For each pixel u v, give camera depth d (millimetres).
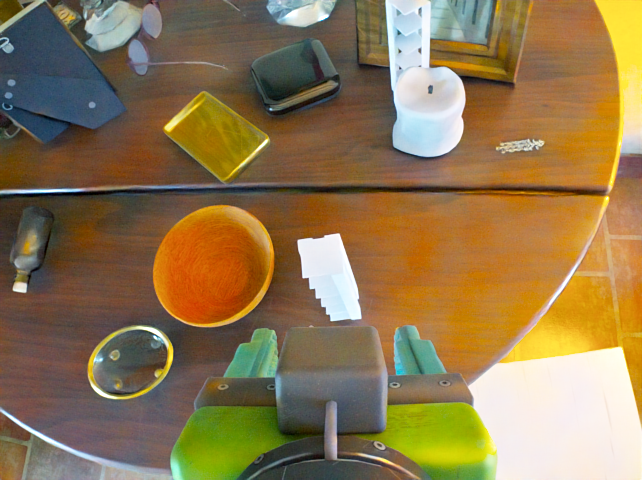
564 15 550
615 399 516
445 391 155
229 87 587
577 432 510
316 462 104
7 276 533
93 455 432
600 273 1117
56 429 448
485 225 458
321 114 545
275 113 541
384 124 525
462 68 521
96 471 1126
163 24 665
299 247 337
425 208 476
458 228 462
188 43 636
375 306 445
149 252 510
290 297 463
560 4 559
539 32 545
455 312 430
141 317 481
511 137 492
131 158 569
